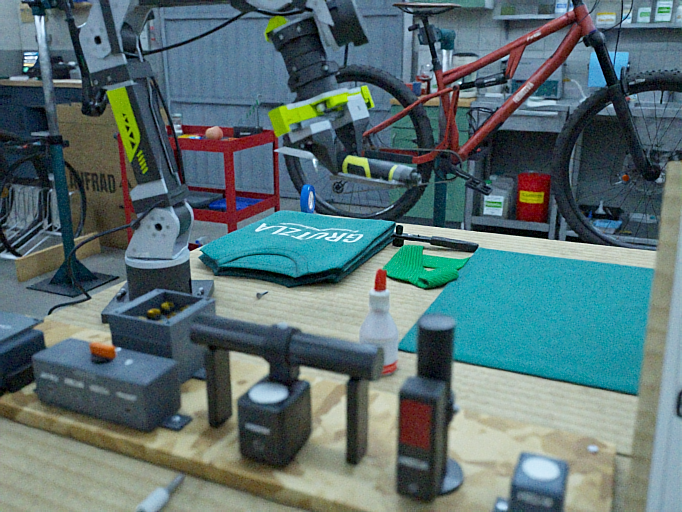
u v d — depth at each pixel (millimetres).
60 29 6127
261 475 587
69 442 667
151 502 560
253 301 1034
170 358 721
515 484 500
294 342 593
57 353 694
